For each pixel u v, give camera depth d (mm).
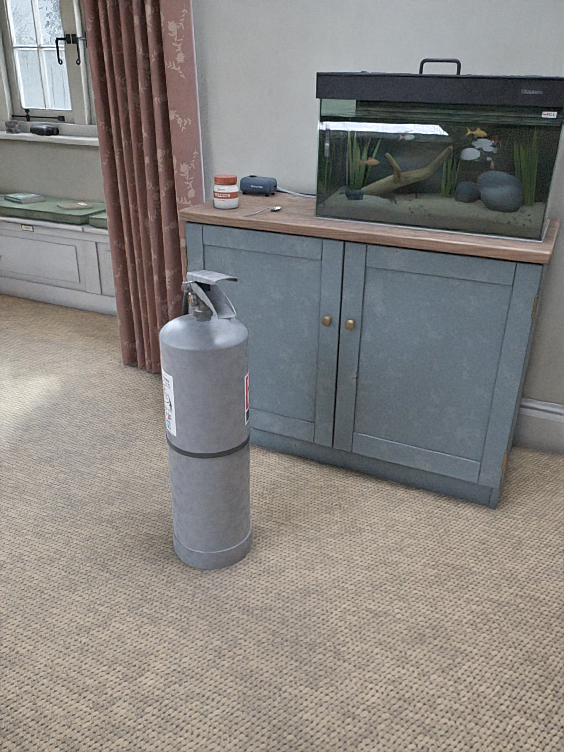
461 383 1695
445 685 1287
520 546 1677
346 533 1711
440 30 1783
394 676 1304
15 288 3426
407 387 1766
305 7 1907
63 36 3313
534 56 1715
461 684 1290
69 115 3486
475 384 1680
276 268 1792
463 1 1734
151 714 1215
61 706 1227
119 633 1390
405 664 1331
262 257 1797
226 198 1838
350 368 1811
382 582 1547
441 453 1798
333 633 1402
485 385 1669
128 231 2360
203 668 1312
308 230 1686
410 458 1844
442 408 1746
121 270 2460
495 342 1614
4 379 2523
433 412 1762
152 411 2308
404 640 1388
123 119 2161
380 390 1805
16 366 2637
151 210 2246
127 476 1932
